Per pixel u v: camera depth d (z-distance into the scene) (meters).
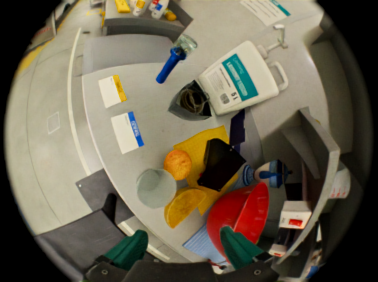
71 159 0.576
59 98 0.491
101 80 0.172
